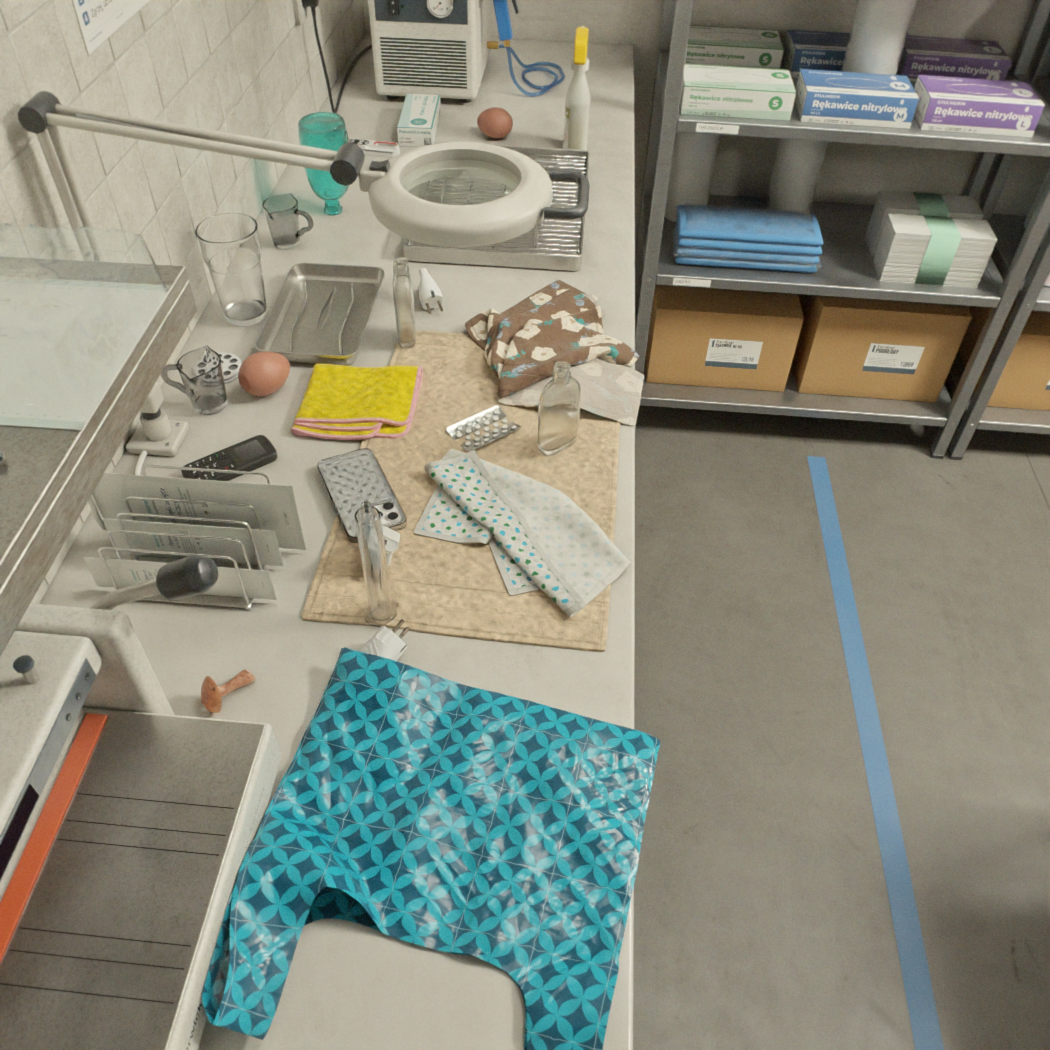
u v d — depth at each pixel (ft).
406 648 3.270
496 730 3.070
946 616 7.260
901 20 6.397
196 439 4.081
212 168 4.710
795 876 5.800
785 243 7.294
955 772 6.321
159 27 4.007
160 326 2.156
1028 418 8.247
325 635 3.367
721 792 6.188
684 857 5.873
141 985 2.303
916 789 6.228
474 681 3.245
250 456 3.945
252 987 2.416
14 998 2.271
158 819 2.608
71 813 2.612
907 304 7.803
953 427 8.264
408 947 2.622
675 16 6.016
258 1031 2.400
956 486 8.285
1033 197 8.146
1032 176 8.011
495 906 2.690
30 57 3.100
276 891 2.582
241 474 3.916
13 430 1.834
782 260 7.384
